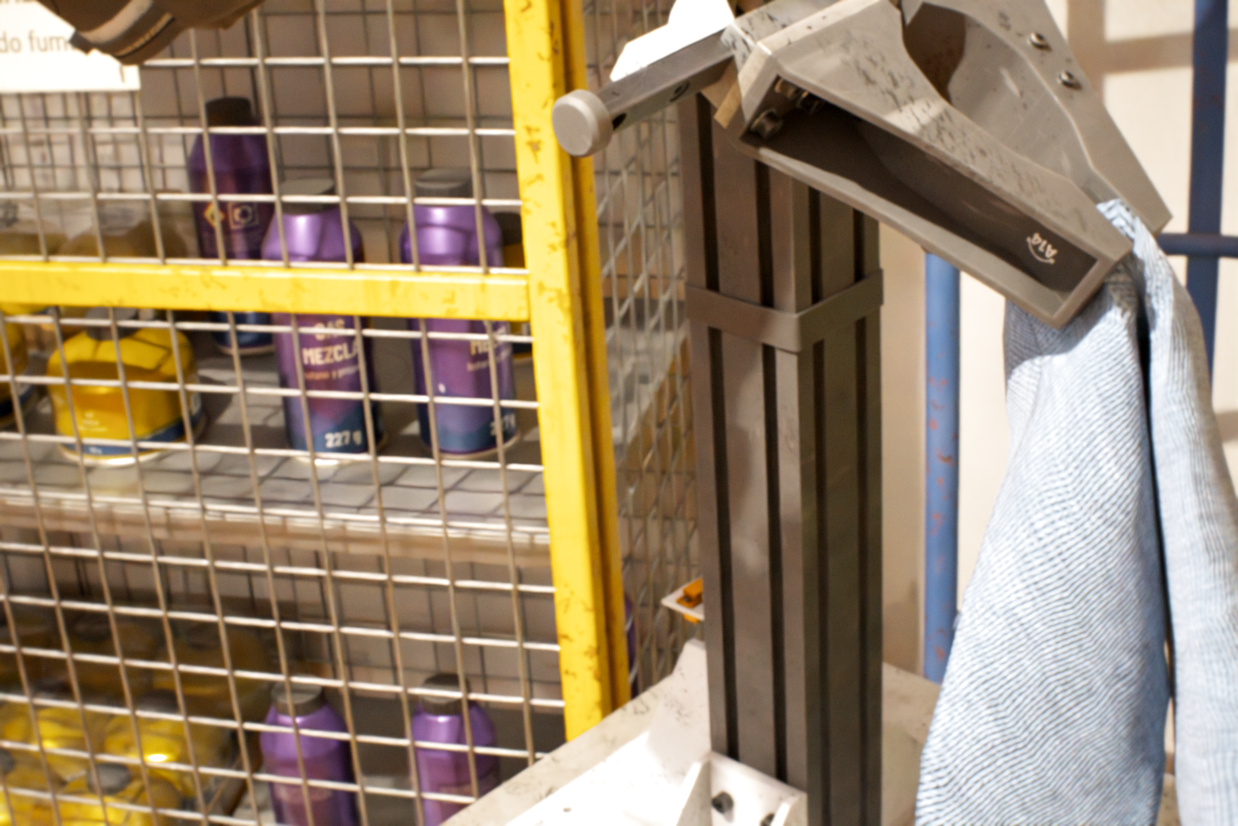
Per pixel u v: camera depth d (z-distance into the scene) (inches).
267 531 55.06
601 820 43.65
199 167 61.81
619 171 64.77
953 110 17.82
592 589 51.88
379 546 54.41
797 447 36.44
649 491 70.93
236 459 57.99
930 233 18.21
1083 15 60.45
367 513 54.76
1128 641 18.55
